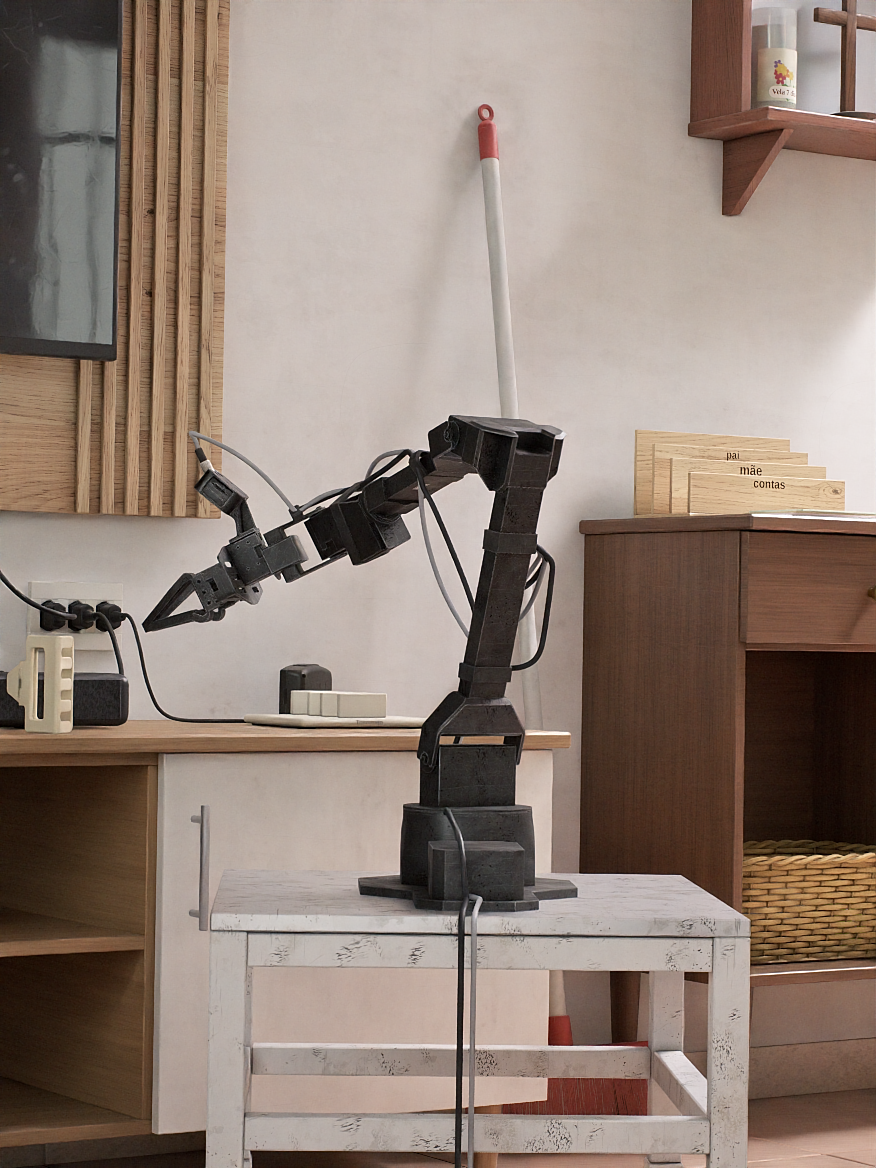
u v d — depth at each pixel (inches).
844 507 155.51
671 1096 113.98
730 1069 102.69
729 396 159.49
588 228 154.41
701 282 158.47
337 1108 126.60
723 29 155.76
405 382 148.21
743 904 147.18
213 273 140.48
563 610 153.45
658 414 156.87
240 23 143.12
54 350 131.71
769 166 156.75
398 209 148.01
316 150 145.43
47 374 136.07
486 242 150.90
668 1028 119.98
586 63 154.38
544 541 152.81
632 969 102.65
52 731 120.23
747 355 160.17
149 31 139.00
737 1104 102.68
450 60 149.74
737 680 143.48
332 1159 139.69
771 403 161.07
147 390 138.88
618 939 102.64
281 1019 125.10
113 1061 124.51
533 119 152.52
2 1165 135.74
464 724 110.38
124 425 138.22
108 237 133.16
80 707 125.55
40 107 131.35
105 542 139.06
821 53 162.37
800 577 144.80
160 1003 122.00
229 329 142.73
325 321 145.67
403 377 148.14
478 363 150.61
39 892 130.74
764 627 143.55
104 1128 121.30
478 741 129.67
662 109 157.08
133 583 139.86
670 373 157.31
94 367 137.38
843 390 163.88
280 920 102.06
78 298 132.33
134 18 138.32
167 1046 122.14
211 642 142.13
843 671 160.26
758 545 143.36
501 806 111.66
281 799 125.14
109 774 125.39
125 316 138.27
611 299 155.21
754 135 156.97
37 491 135.78
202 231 140.25
